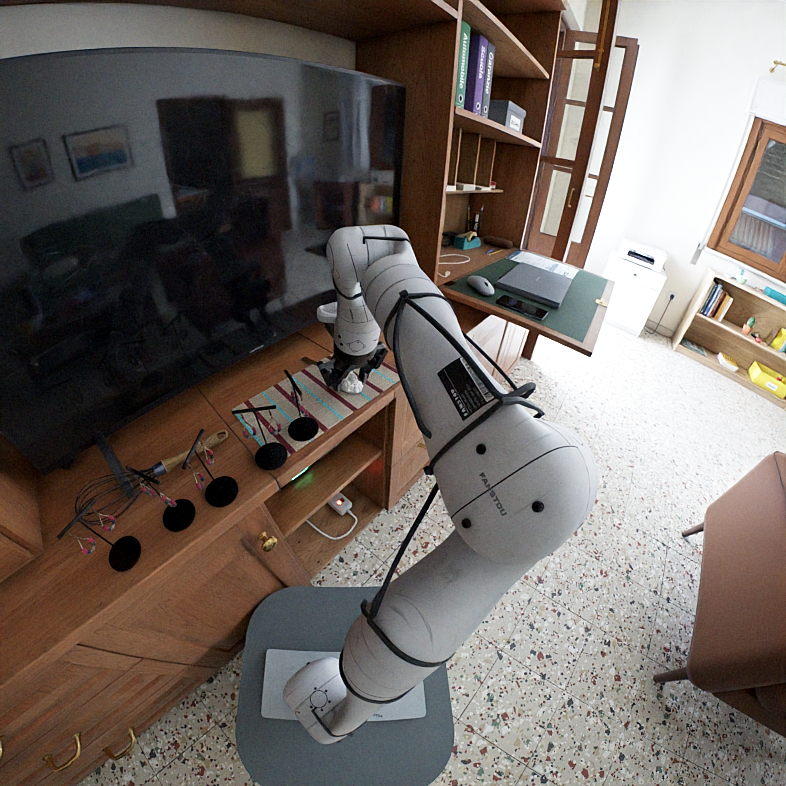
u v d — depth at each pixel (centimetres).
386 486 96.1
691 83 128.4
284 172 48.4
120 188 30.1
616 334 236.5
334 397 62.6
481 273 106.3
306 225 58.2
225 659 61.7
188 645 46.8
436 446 19.6
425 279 27.9
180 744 47.9
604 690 61.3
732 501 73.0
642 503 113.4
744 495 68.0
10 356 26.5
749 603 43.8
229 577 49.2
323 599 64.6
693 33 105.6
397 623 21.5
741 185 142.5
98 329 36.0
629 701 57.0
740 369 195.0
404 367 24.1
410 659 19.7
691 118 143.1
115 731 36.4
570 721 56.3
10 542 25.5
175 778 40.6
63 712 24.4
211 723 54.4
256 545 51.8
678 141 159.5
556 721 57.0
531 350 190.3
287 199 51.9
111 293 35.6
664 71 136.1
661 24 115.6
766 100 96.1
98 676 29.9
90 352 36.2
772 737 33.1
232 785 42.7
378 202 69.9
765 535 50.8
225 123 36.1
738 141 127.8
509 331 126.7
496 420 16.9
